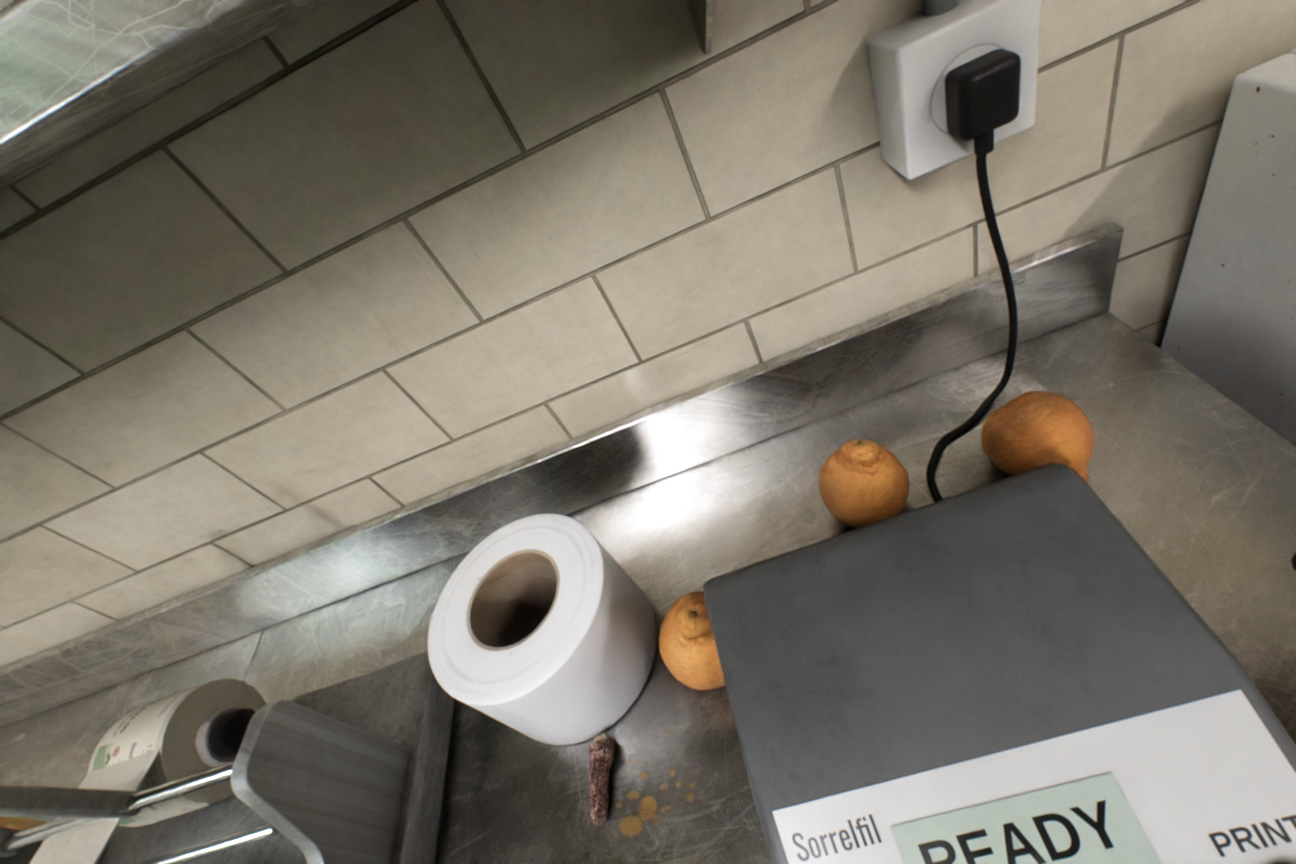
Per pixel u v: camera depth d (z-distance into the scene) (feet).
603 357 1.673
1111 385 1.572
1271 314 1.421
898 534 0.965
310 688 1.971
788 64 1.223
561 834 1.354
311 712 1.240
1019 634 0.817
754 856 1.183
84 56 0.494
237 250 1.332
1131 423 1.480
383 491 1.925
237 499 1.862
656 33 1.154
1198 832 0.674
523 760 1.509
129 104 0.837
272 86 1.130
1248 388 1.571
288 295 1.422
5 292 1.328
